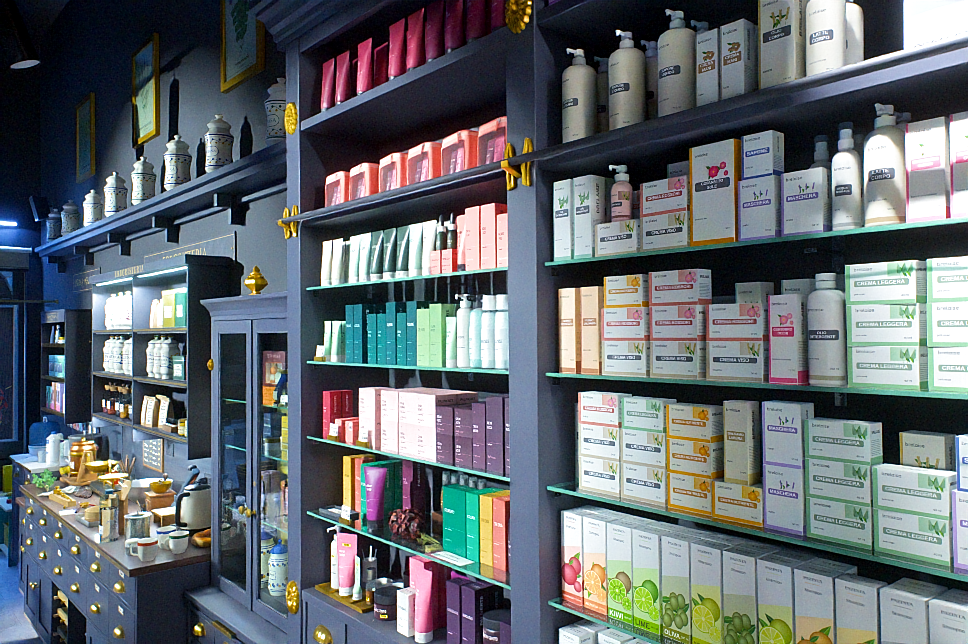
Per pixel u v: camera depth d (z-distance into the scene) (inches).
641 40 63.77
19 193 292.86
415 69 80.98
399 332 86.58
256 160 127.84
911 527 45.25
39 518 182.03
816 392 60.09
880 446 48.07
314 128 100.06
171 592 127.77
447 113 93.61
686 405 57.41
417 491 95.12
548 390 67.13
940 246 53.50
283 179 134.81
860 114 50.96
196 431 150.93
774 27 50.99
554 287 67.85
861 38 50.49
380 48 94.33
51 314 237.35
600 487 63.59
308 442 100.98
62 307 269.23
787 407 51.00
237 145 153.29
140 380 173.77
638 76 61.23
